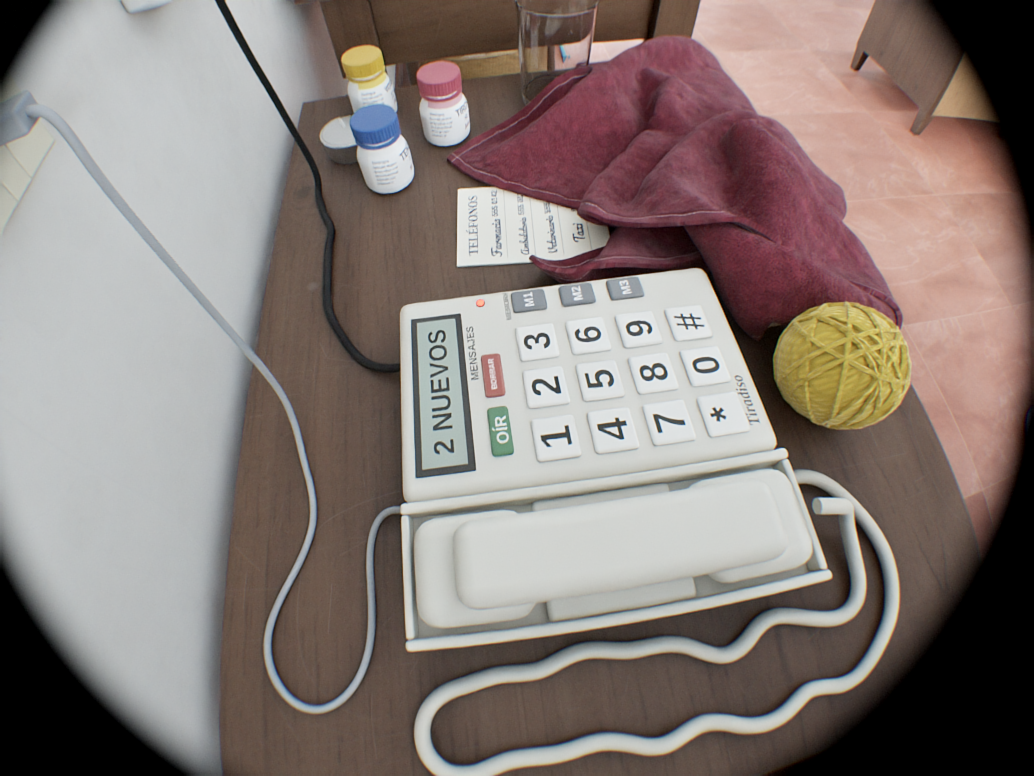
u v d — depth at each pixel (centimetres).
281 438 29.6
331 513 27.0
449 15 54.5
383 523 26.6
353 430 29.7
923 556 23.3
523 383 27.1
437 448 25.2
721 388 26.2
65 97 19.5
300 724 21.3
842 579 23.3
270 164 44.7
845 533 23.3
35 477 16.3
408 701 21.8
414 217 39.3
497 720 21.2
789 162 31.3
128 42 24.3
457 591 19.7
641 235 34.6
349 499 27.4
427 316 29.9
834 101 145.6
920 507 24.7
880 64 141.6
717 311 28.9
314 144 45.5
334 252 37.7
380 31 55.1
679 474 23.7
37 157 15.8
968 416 87.1
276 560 25.7
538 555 19.7
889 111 142.7
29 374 16.8
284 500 27.5
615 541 19.8
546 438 25.0
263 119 43.9
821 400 24.3
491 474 24.4
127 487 21.6
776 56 161.1
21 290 16.8
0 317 15.6
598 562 19.4
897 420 27.7
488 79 49.7
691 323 28.2
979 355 94.2
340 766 20.2
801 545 20.5
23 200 17.1
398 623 23.8
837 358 23.3
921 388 91.5
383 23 54.3
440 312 30.0
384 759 20.4
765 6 183.6
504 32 57.0
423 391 27.0
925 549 23.4
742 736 19.9
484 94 48.2
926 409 89.0
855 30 173.5
